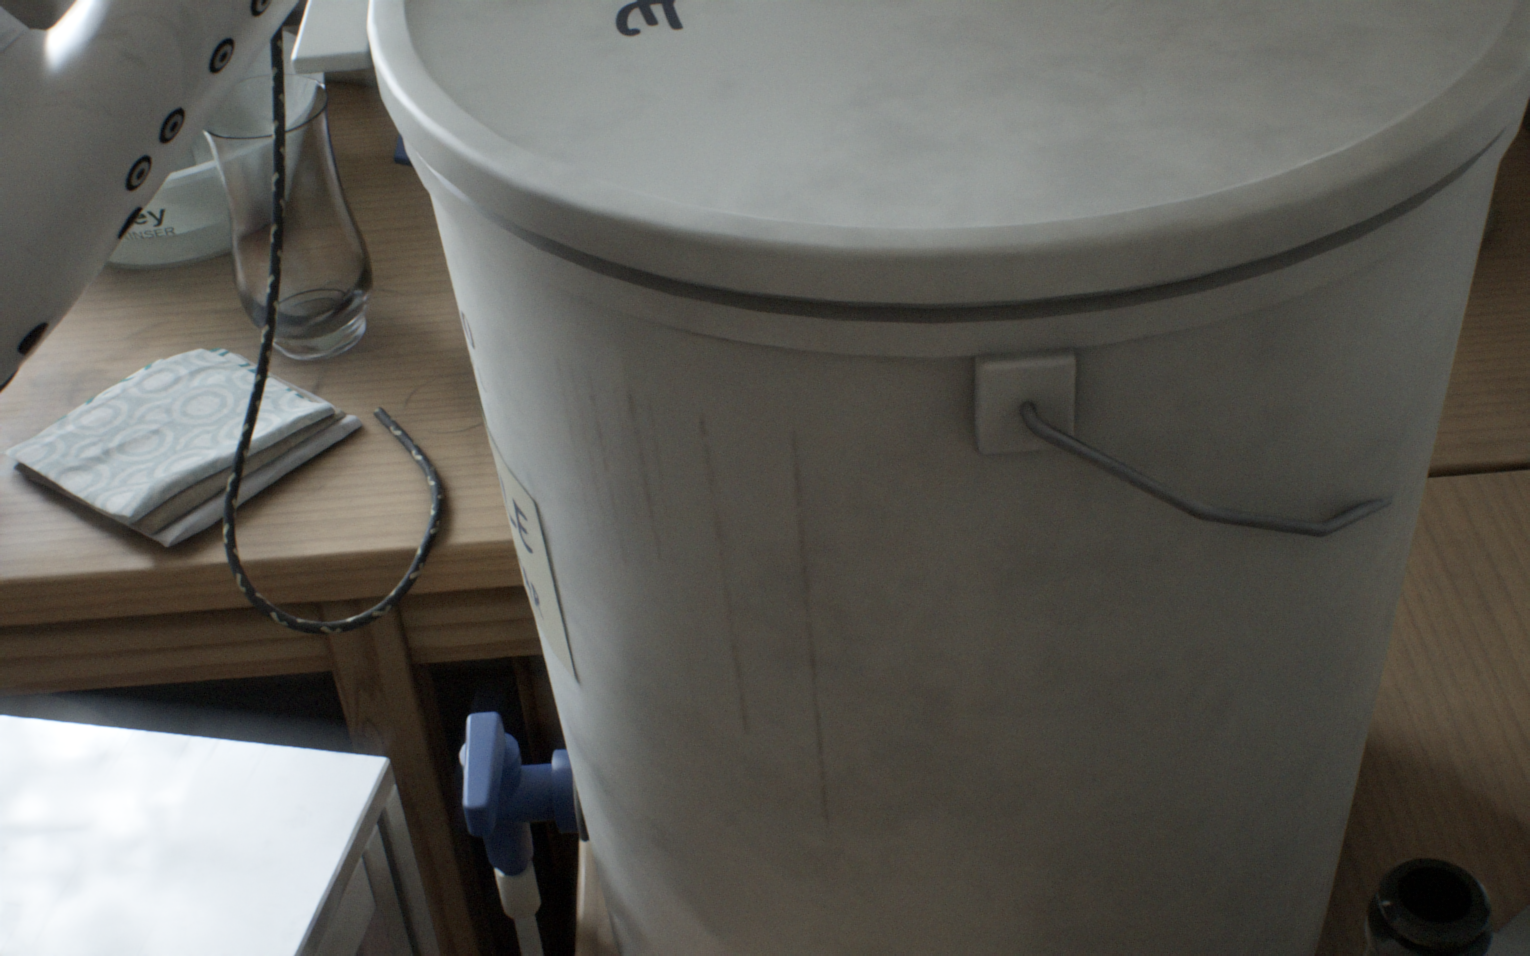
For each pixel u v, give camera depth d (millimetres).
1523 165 1261
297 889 854
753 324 517
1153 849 654
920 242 491
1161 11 580
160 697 1974
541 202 526
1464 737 902
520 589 1105
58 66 413
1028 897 657
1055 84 552
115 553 1070
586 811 781
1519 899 832
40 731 938
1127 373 522
